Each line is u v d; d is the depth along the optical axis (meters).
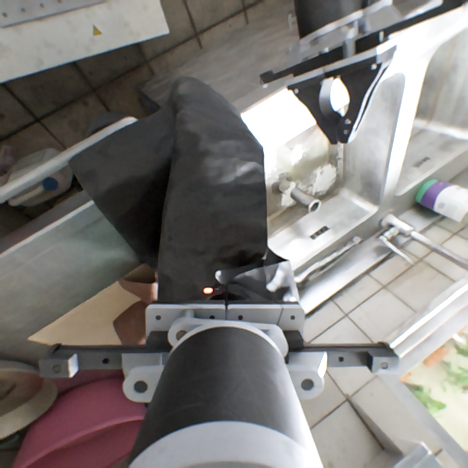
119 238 0.358
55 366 0.105
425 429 0.481
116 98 0.964
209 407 0.056
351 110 0.213
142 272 0.415
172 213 0.264
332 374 0.593
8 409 0.455
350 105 0.210
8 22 0.443
